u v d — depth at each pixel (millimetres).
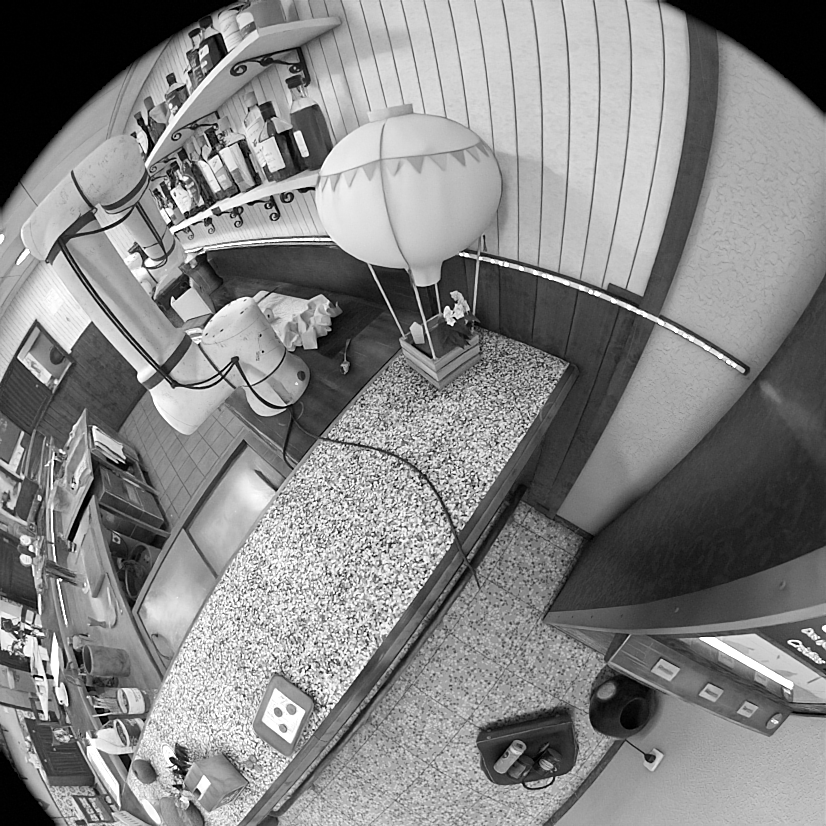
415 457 666
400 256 386
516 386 712
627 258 418
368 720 1301
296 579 586
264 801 372
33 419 1321
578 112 223
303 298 1019
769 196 148
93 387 2063
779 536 211
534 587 1508
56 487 999
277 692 487
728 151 138
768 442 295
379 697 1182
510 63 175
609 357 637
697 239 301
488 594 1522
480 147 273
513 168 377
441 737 1243
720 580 294
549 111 243
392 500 633
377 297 906
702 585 332
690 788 478
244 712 471
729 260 288
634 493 995
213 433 2226
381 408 730
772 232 191
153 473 2183
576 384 778
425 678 1382
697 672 444
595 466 1024
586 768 1067
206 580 834
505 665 1368
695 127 137
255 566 606
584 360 693
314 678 501
